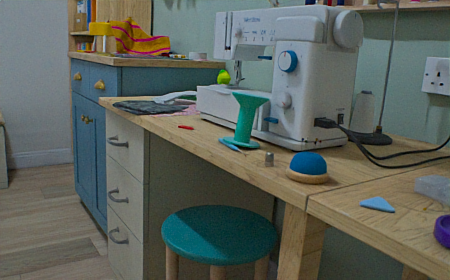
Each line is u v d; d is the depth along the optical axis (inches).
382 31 39.24
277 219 56.44
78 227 74.66
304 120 28.13
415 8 34.00
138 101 46.65
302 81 27.74
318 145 29.28
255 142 30.55
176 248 35.97
